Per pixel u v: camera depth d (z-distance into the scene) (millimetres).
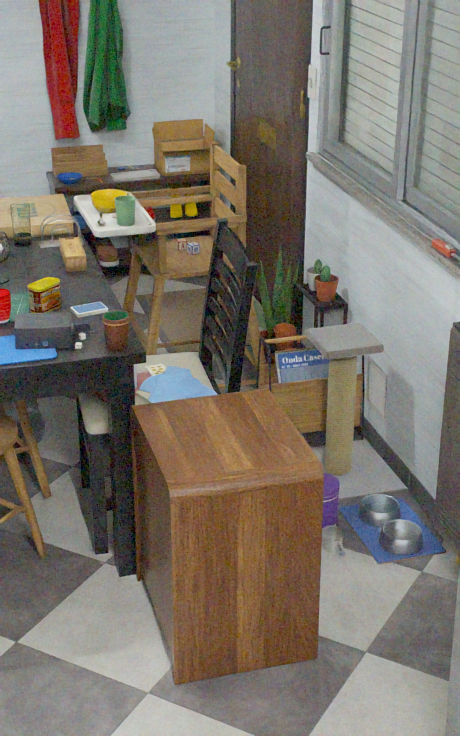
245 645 3174
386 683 3174
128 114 5638
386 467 4141
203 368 3857
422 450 3904
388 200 3953
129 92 5717
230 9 5394
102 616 3434
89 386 3313
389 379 4101
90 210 4262
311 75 4468
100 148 5753
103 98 5502
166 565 3124
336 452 4048
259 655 3201
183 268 4228
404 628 3381
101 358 3247
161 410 3284
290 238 4962
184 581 3033
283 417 3243
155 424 3211
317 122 4487
